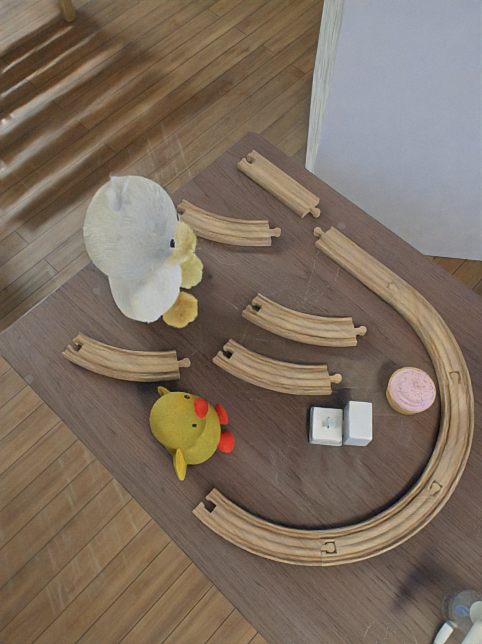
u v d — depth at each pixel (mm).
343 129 930
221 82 1561
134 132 1484
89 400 748
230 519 675
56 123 1496
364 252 832
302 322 784
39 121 1499
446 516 689
